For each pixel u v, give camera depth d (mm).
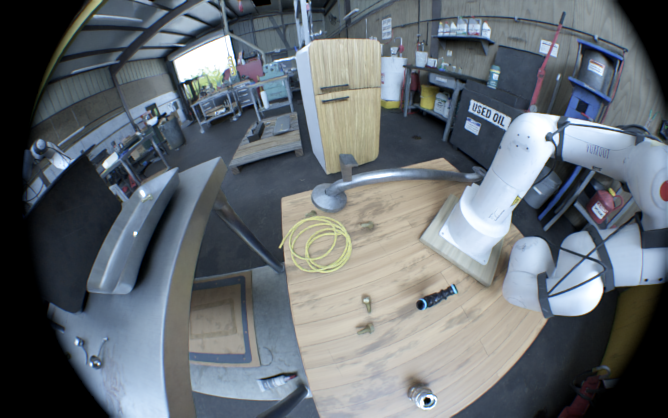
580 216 686
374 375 162
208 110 3814
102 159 967
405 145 1891
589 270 55
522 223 957
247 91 4001
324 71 916
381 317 234
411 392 127
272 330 451
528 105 943
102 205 116
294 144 1768
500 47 1008
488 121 1218
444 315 219
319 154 1551
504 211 209
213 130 3358
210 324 419
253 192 1422
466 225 264
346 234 353
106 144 1885
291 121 2404
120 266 89
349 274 296
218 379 260
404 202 422
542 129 117
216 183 281
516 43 829
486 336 170
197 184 242
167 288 102
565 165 821
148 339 52
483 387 103
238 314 475
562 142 127
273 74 3932
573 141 113
